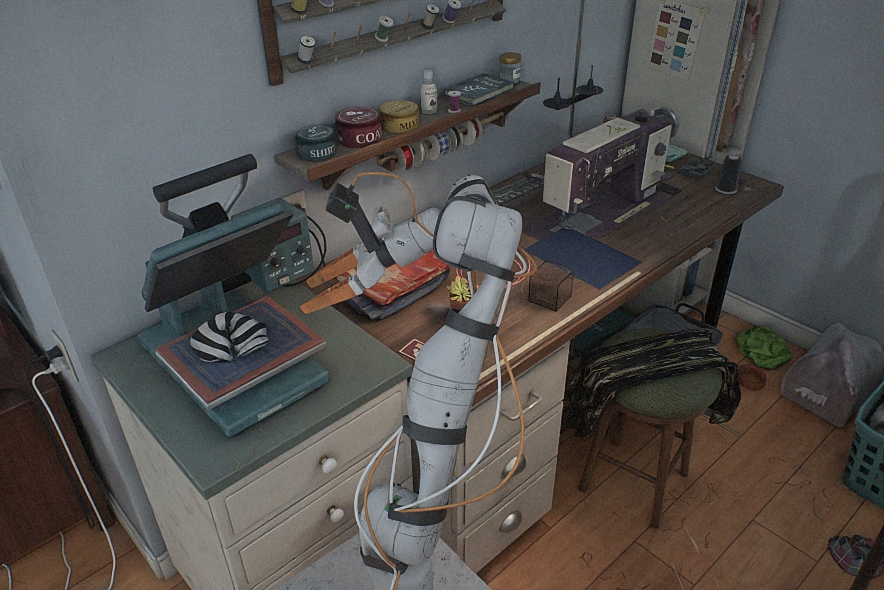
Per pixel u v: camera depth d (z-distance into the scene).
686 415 1.900
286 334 1.468
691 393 1.903
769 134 2.569
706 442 2.418
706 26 2.239
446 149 1.941
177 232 1.624
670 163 2.382
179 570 1.968
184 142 1.545
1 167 1.342
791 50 2.400
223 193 1.661
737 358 2.755
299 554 1.565
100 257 1.526
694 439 2.429
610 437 2.443
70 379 1.823
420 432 0.989
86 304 1.549
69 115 1.367
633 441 2.427
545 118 2.349
